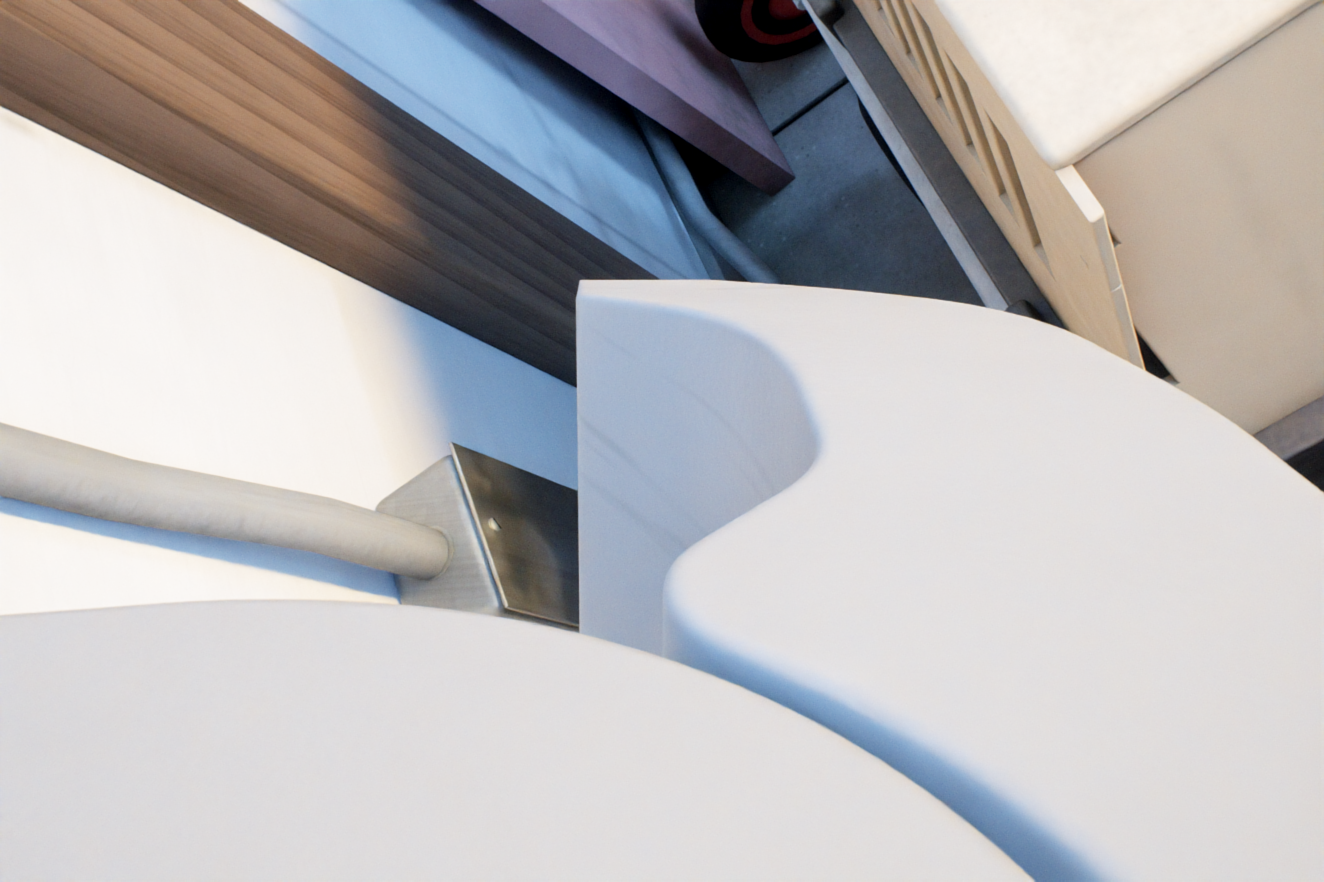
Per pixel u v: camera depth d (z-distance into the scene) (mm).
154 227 593
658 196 1291
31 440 431
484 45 1115
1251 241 403
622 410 91
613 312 90
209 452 537
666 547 87
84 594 447
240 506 489
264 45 681
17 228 522
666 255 1202
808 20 1350
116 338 531
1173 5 343
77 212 557
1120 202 371
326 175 655
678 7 1398
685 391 82
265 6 814
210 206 636
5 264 505
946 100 492
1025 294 550
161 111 583
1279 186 386
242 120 619
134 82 568
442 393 719
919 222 1286
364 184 683
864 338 70
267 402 587
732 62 1440
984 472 52
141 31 591
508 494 602
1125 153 356
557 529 622
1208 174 373
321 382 630
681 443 83
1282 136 370
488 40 1131
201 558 500
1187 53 337
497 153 995
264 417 579
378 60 910
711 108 1270
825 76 1383
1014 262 556
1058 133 348
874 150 1332
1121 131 347
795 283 1334
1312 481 619
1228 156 369
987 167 486
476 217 777
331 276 693
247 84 642
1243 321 435
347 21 904
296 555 545
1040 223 434
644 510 90
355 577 568
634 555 92
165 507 468
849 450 54
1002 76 360
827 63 1386
